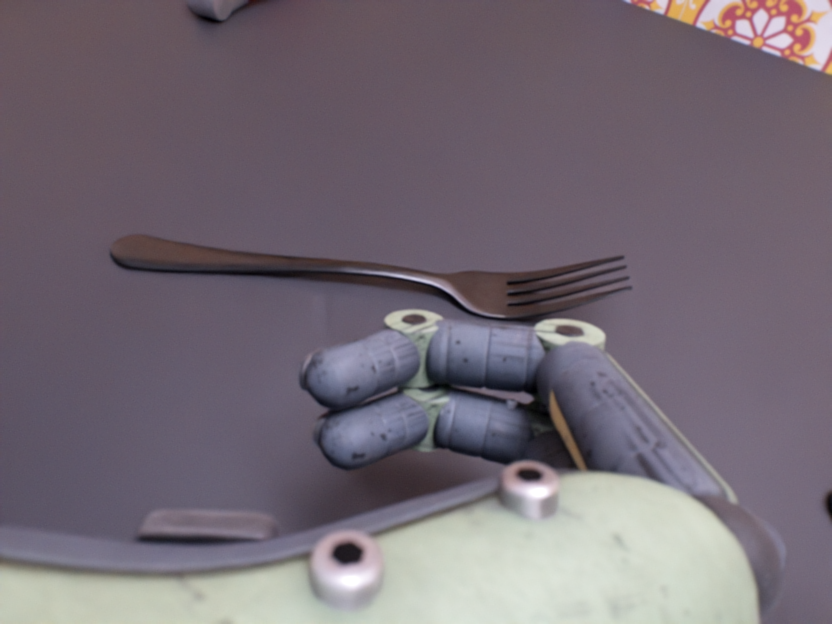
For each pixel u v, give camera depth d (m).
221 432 0.185
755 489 0.187
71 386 0.191
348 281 0.236
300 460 0.180
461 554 0.052
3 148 0.277
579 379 0.113
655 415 0.100
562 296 0.227
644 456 0.089
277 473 0.177
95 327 0.209
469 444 0.136
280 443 0.184
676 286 0.251
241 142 0.297
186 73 0.342
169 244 0.237
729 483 0.188
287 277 0.234
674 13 0.476
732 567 0.065
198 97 0.324
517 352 0.131
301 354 0.208
